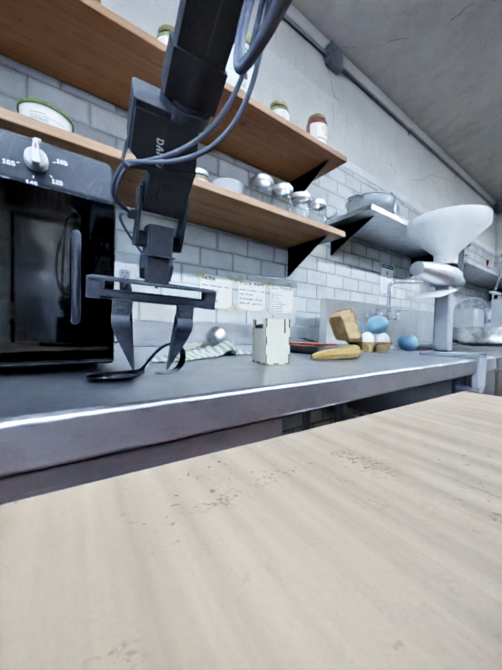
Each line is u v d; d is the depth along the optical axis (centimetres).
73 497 8.7
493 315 210.1
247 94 20.6
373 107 177.8
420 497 9.0
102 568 6.1
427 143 222.8
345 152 162.7
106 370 40.1
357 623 5.1
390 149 191.0
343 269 164.9
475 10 136.2
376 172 182.0
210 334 80.6
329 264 157.3
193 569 6.1
